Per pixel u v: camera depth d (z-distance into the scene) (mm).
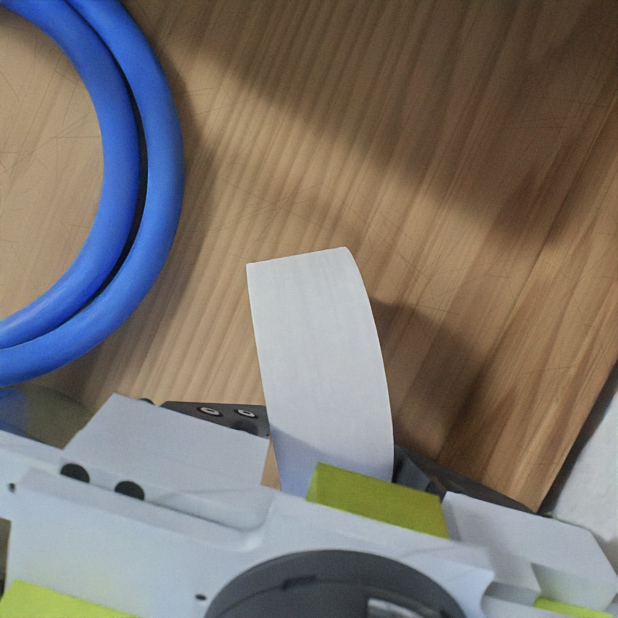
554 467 214
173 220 242
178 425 137
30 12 223
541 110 262
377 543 101
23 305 254
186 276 259
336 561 99
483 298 274
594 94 263
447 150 261
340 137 256
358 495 113
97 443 119
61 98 242
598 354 208
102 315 240
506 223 269
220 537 106
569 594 129
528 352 244
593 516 208
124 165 234
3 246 249
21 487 102
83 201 250
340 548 102
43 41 238
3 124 241
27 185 246
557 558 130
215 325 264
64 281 240
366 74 253
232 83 248
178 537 103
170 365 265
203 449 131
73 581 109
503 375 256
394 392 277
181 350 264
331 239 263
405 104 256
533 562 126
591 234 235
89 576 108
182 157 241
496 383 259
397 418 279
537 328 245
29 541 106
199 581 107
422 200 264
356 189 260
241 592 99
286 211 259
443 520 113
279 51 248
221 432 139
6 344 240
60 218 250
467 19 253
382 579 96
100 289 256
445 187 264
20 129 242
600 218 233
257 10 244
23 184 246
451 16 252
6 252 250
